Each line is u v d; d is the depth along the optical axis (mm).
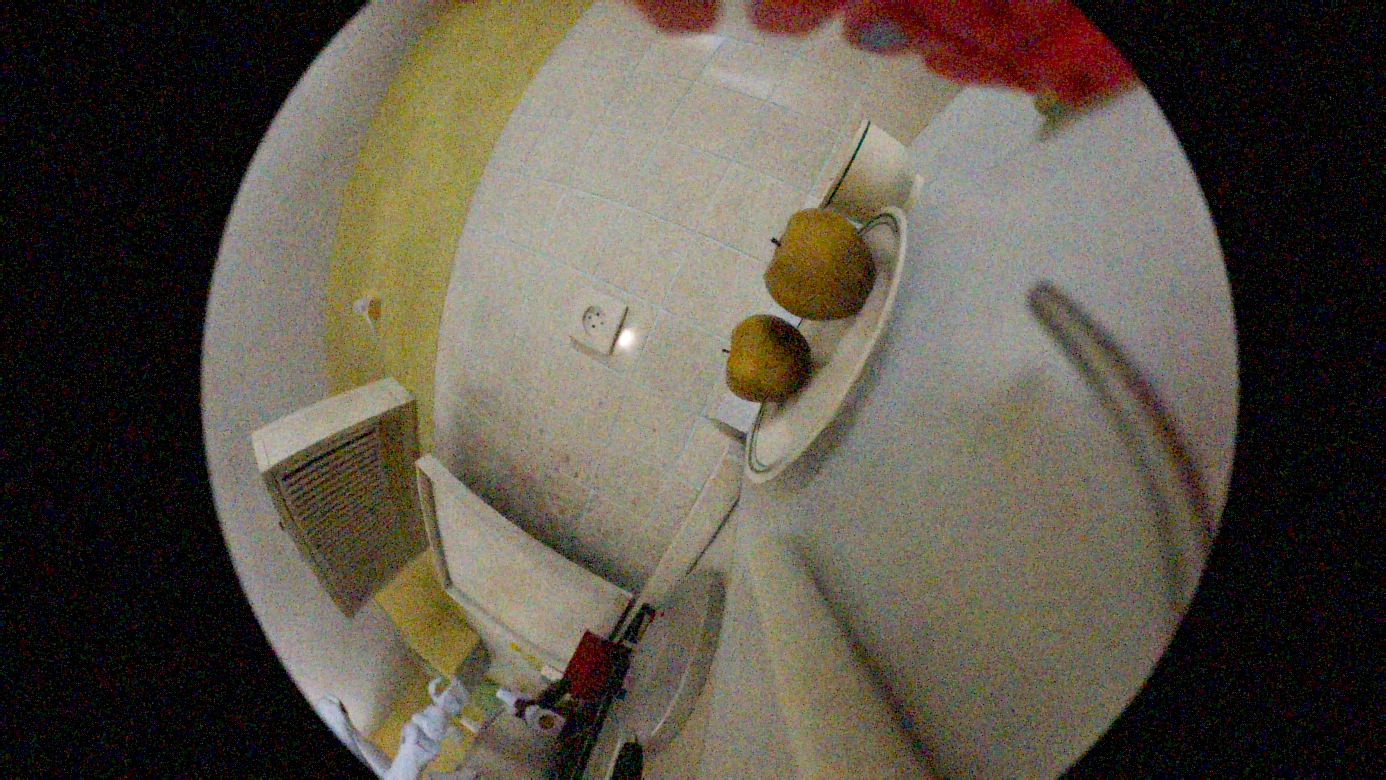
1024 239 59
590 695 323
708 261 384
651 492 482
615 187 370
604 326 419
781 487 187
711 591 255
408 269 444
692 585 281
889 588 63
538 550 451
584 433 471
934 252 119
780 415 240
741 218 365
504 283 425
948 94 260
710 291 393
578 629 530
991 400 61
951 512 58
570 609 507
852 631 65
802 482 160
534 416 477
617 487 489
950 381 81
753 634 112
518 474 518
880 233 162
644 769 128
